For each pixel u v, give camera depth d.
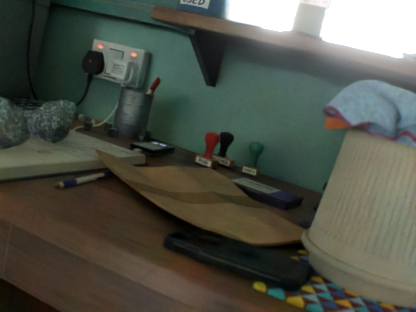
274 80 1.090
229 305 0.451
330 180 0.560
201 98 1.161
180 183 0.786
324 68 1.045
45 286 0.563
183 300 0.470
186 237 0.536
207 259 0.504
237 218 0.674
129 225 0.565
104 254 0.506
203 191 0.764
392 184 0.492
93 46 1.244
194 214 0.628
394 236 0.491
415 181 0.486
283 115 1.083
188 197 0.723
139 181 0.712
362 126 0.559
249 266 0.490
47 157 0.699
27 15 1.212
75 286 0.545
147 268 0.485
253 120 1.111
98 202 0.618
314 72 1.054
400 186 0.490
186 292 0.469
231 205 0.721
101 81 1.273
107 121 1.267
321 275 0.540
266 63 1.096
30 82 1.217
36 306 0.749
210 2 0.952
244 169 1.027
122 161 0.801
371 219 0.499
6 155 0.654
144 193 0.645
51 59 1.338
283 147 1.085
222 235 0.569
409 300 0.502
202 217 0.631
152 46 1.210
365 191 0.506
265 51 1.096
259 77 1.103
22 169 0.627
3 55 1.183
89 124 1.073
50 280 0.559
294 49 0.883
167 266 0.479
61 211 0.553
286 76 1.079
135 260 0.491
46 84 1.347
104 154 0.776
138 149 0.957
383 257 0.492
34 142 0.768
